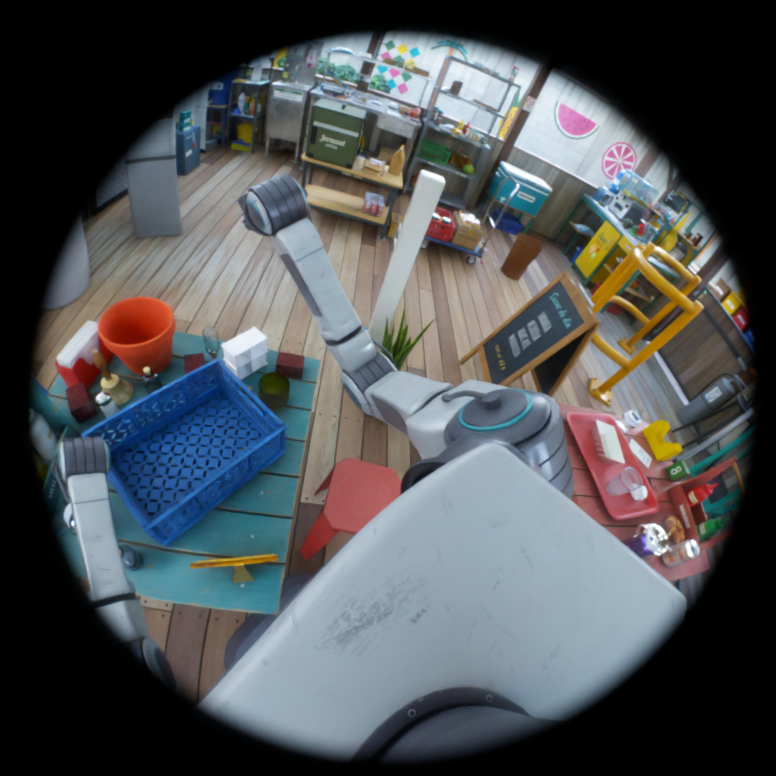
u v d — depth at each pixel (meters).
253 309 2.062
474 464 0.157
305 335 2.067
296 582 1.051
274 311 2.109
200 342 0.909
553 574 0.134
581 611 0.127
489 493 0.150
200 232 2.381
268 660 0.089
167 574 0.568
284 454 0.795
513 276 3.512
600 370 2.998
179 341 0.888
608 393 2.744
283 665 0.089
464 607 0.116
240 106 3.292
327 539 1.089
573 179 4.247
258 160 3.524
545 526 0.148
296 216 0.415
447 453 0.233
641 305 3.927
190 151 2.774
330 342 0.512
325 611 0.102
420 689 0.095
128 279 1.884
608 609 0.131
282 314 2.115
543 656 0.112
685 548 0.880
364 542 0.120
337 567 0.113
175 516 0.554
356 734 0.082
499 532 0.139
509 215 4.543
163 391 0.660
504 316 2.992
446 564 0.124
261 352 0.883
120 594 0.329
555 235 4.970
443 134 3.878
